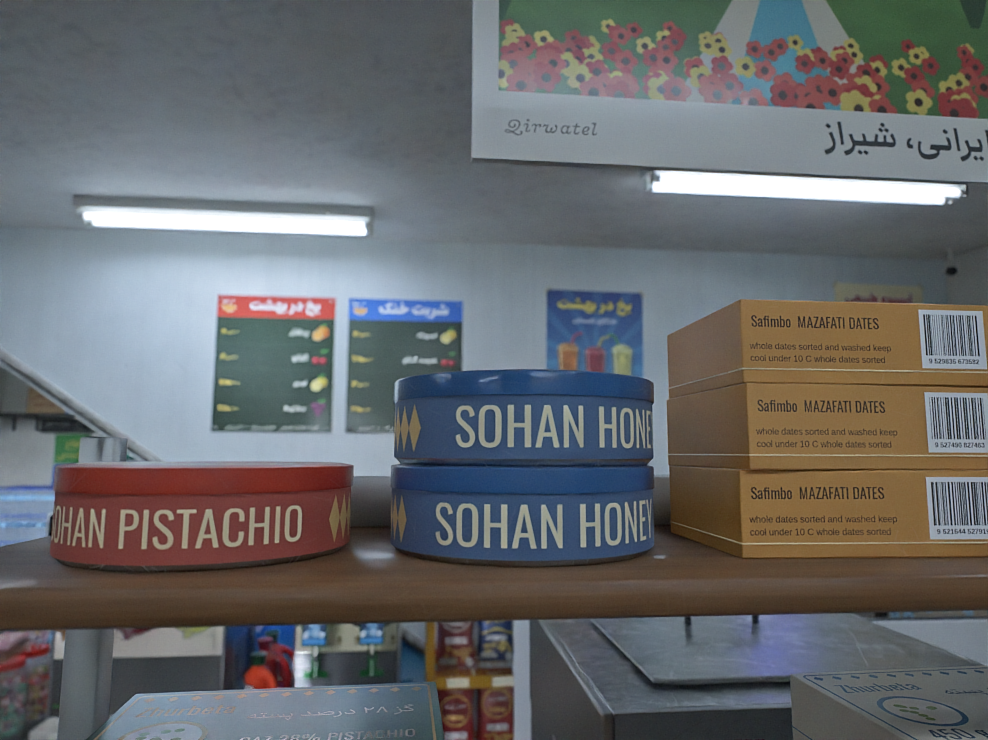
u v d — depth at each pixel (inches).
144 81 75.94
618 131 25.26
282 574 12.89
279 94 78.59
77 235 126.51
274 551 13.83
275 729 15.81
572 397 14.20
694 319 137.01
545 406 14.07
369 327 129.85
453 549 14.07
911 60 26.92
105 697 19.80
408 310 131.02
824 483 15.34
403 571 13.27
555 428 14.04
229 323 127.23
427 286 132.18
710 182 95.40
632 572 13.26
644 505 15.27
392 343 129.93
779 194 99.57
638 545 14.87
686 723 25.82
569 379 14.20
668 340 20.33
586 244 134.67
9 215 119.33
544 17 25.51
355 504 21.26
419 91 77.82
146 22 65.49
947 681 19.33
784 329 15.66
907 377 15.81
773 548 15.08
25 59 71.76
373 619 11.98
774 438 15.26
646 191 97.89
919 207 113.79
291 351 127.79
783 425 15.32
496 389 14.12
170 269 127.52
